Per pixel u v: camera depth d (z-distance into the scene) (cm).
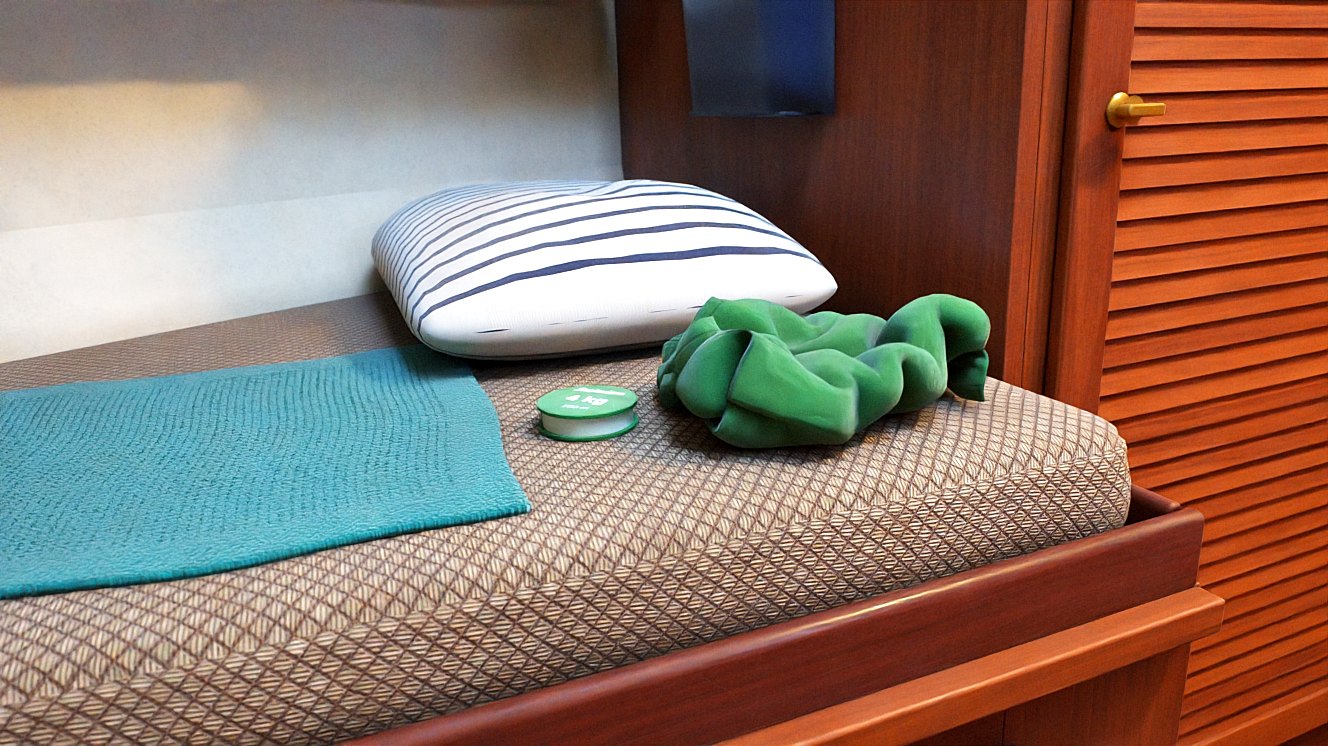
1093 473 58.1
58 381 75.5
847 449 55.5
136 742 38.8
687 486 51.4
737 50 96.2
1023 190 71.7
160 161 98.3
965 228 77.0
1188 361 82.3
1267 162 80.2
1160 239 77.0
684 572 47.8
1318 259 86.2
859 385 54.7
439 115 120.8
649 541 47.5
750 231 79.0
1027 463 56.6
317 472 53.6
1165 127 74.7
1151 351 79.9
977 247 76.0
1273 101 78.7
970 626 53.5
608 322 71.8
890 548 52.7
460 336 68.1
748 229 79.2
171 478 53.4
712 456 54.8
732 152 111.5
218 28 100.1
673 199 81.4
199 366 78.5
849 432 53.7
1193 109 75.1
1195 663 93.6
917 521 53.3
